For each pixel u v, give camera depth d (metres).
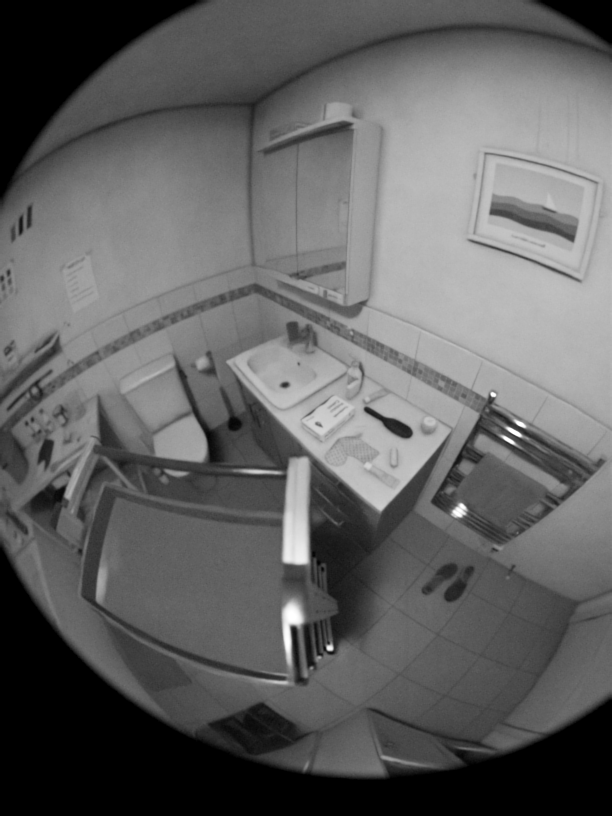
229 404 1.963
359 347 1.204
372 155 0.668
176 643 0.191
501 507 0.851
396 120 0.575
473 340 0.807
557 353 0.618
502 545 0.980
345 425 1.001
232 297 1.592
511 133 0.401
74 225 0.496
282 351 1.395
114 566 0.270
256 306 1.782
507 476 0.780
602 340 0.501
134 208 0.777
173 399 1.360
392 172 0.701
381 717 0.342
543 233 0.500
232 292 1.573
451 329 0.847
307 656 0.316
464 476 0.955
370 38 0.329
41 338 0.534
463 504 1.051
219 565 0.395
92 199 0.516
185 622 0.249
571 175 0.361
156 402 1.259
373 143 0.639
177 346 1.405
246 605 0.335
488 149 0.462
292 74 0.592
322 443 0.922
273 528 0.499
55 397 0.693
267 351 1.377
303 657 0.258
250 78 0.539
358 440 0.942
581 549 0.723
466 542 1.299
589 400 0.584
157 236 0.986
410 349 1.000
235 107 0.813
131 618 0.179
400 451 0.916
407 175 0.676
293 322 1.415
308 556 0.354
